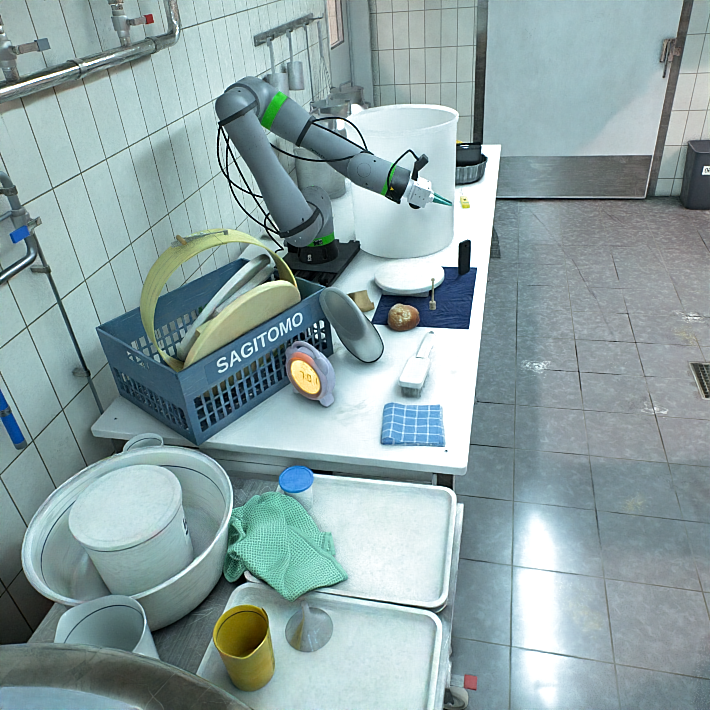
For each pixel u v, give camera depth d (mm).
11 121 1367
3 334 1383
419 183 1940
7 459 1418
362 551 1255
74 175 1576
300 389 1634
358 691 1021
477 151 2855
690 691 1744
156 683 740
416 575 1198
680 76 4372
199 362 1434
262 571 1208
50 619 1203
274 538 1244
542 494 2390
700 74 4339
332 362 1781
